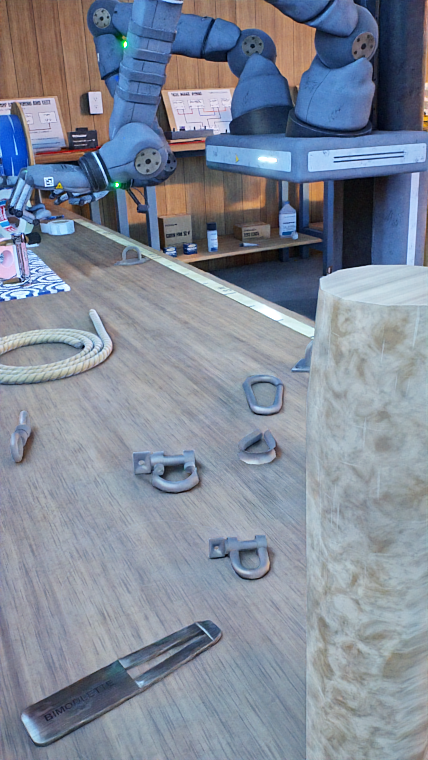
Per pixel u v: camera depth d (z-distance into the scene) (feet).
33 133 11.786
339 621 0.332
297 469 1.663
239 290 3.267
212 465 1.703
